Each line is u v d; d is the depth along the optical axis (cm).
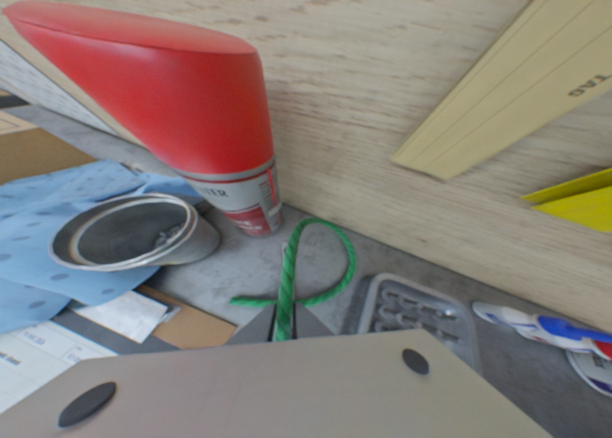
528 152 7.0
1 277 9.0
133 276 13.2
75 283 10.7
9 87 33.2
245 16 6.8
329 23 6.0
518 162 7.5
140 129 5.0
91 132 28.0
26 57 16.8
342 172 13.0
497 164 7.9
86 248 11.0
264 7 6.3
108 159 24.4
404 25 5.3
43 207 12.9
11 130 17.3
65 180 18.7
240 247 18.9
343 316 16.0
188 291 15.3
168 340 12.8
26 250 9.8
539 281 15.6
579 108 5.4
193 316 14.0
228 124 5.4
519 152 7.1
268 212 13.4
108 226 12.6
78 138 26.5
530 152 7.0
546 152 6.8
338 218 21.4
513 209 9.8
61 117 29.4
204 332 13.4
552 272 13.6
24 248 9.8
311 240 21.1
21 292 10.7
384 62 6.3
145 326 12.8
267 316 7.9
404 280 17.5
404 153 7.3
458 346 15.1
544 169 7.3
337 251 20.6
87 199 16.4
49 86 20.5
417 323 14.1
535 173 7.6
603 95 5.0
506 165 7.8
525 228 10.7
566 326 13.0
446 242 16.0
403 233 17.9
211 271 16.8
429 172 7.6
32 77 20.1
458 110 5.2
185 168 6.8
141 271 13.8
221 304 15.1
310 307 16.1
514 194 8.9
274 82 8.7
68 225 10.5
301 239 20.9
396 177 11.2
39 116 28.6
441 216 12.9
